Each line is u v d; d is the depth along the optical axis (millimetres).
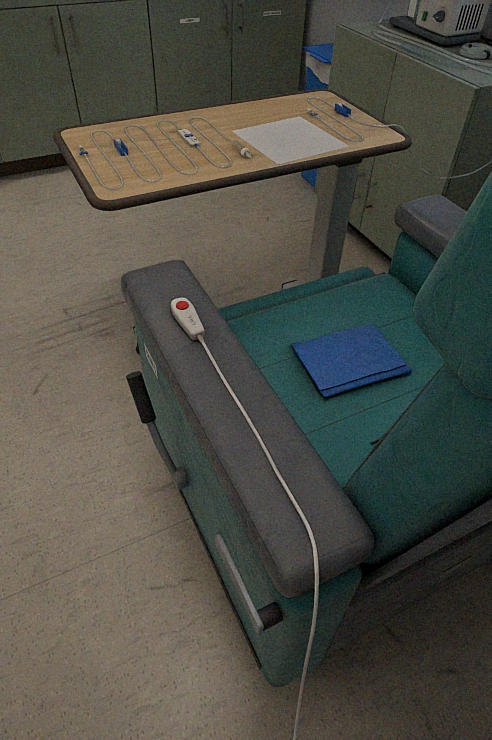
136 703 1057
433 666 1121
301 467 686
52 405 1590
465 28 1733
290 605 638
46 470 1430
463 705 1072
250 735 1025
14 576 1227
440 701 1075
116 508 1357
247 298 1983
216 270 2103
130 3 2289
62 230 2274
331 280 1292
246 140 1183
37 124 2443
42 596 1197
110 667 1100
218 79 2689
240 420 738
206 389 777
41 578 1225
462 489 472
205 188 1032
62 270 2071
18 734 1015
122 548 1282
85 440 1503
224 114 1288
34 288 1986
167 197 1007
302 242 2267
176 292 937
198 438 754
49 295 1959
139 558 1266
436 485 499
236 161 1107
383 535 636
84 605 1186
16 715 1036
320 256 1576
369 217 2102
